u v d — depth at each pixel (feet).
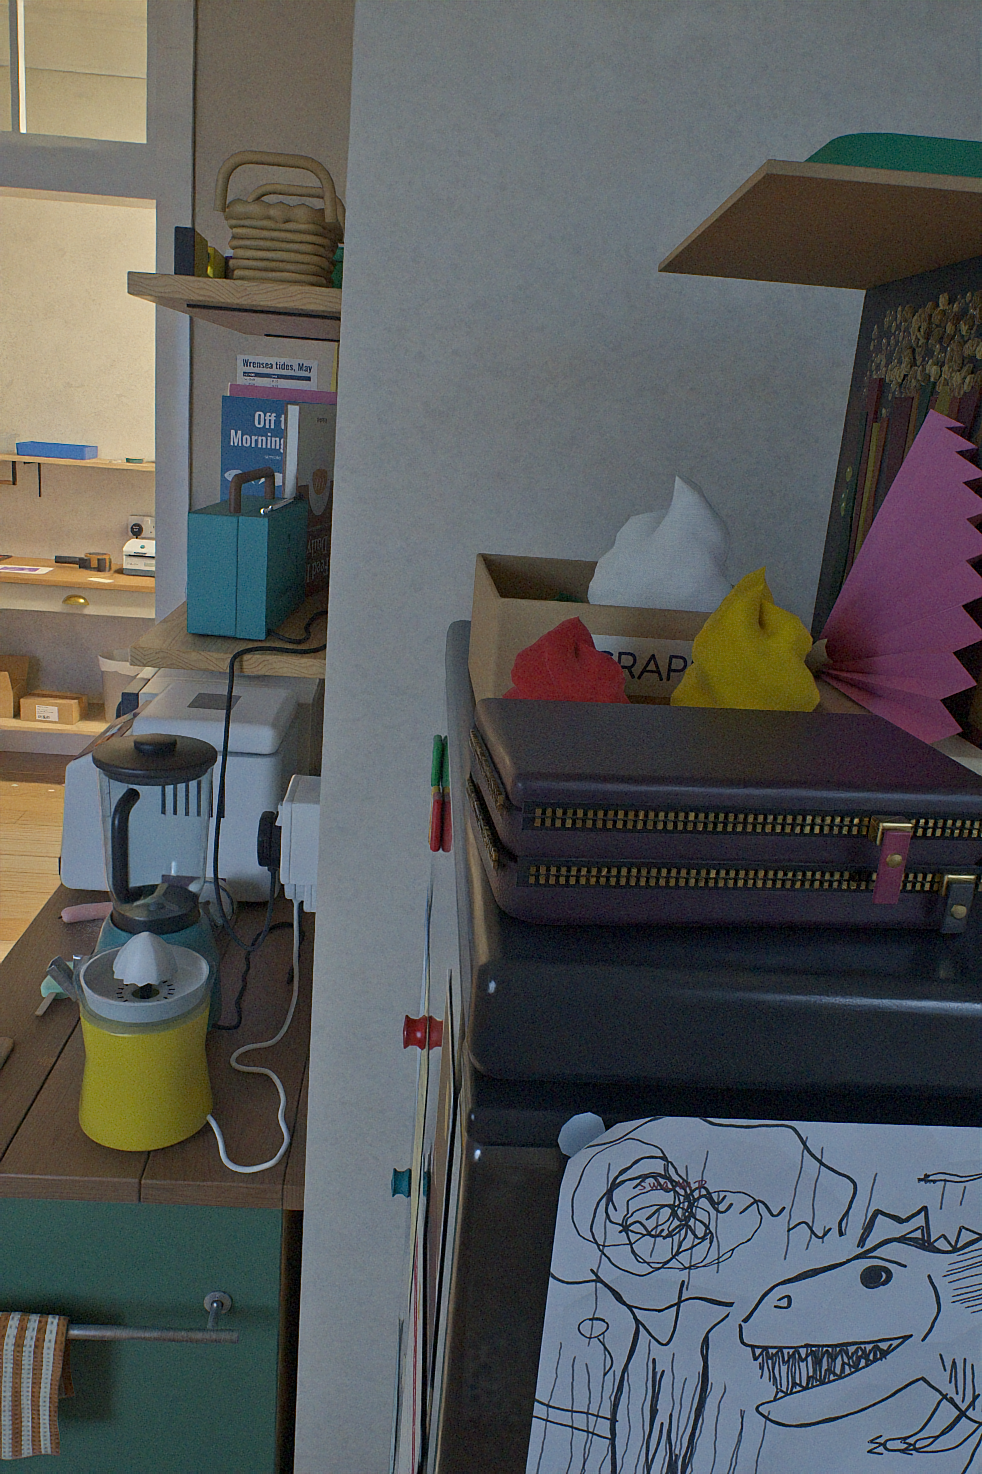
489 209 2.825
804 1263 1.245
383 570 3.071
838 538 2.381
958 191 1.349
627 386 2.964
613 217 2.844
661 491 3.046
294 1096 4.303
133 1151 3.918
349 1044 3.483
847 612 1.931
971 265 1.807
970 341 1.764
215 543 3.661
